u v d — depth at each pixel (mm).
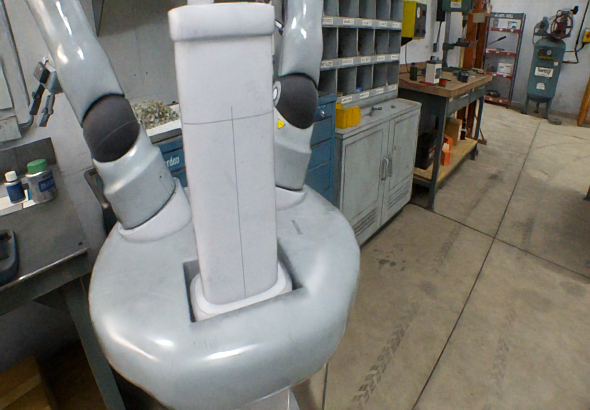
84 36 496
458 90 2509
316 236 587
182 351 386
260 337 410
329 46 1896
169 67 1437
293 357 424
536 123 5668
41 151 1077
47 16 472
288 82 639
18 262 612
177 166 986
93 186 1020
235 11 339
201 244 432
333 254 545
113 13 1189
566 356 1457
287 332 421
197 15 326
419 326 1719
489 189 3165
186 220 625
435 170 2682
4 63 962
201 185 399
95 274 507
